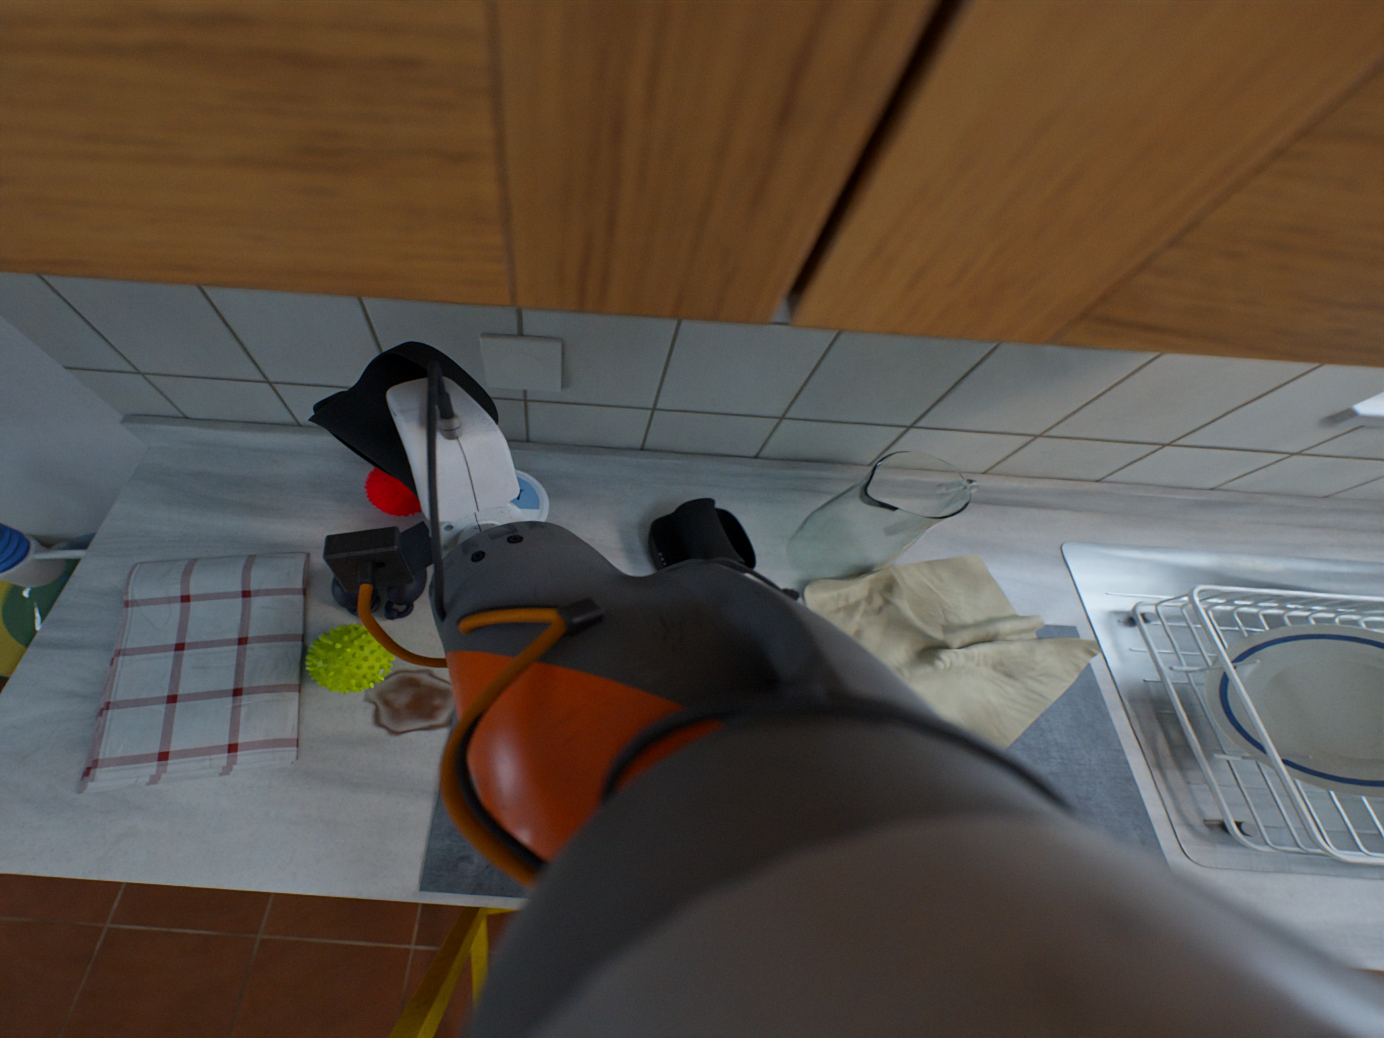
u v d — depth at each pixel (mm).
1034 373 562
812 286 139
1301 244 121
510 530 297
